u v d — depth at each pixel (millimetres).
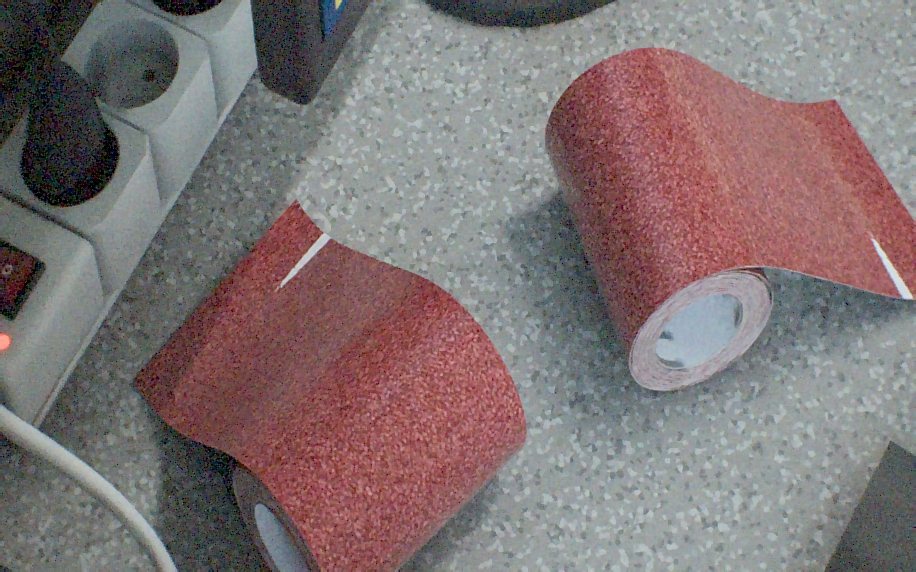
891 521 762
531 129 869
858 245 823
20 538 776
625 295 774
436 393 736
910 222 840
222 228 845
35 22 750
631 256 773
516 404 750
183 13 851
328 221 847
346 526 716
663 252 765
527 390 807
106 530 778
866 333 819
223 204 851
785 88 879
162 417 795
